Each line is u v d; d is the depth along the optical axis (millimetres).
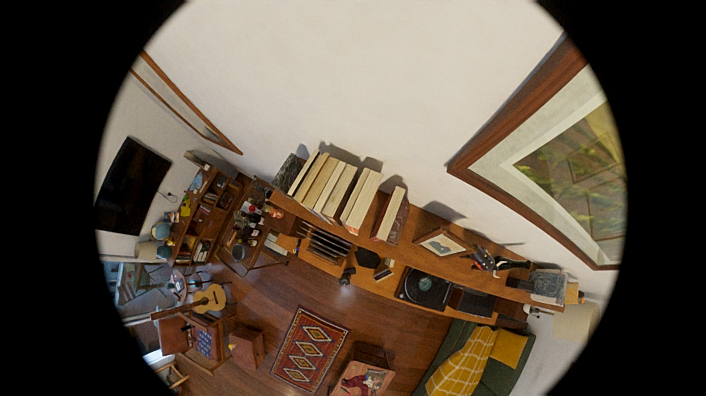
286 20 110
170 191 1077
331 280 1732
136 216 682
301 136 390
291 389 1192
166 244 1089
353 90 199
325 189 306
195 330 1006
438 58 113
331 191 311
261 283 1661
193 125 722
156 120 676
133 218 650
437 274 434
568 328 345
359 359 1302
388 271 978
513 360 769
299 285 1692
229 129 550
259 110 333
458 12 63
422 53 115
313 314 1588
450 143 214
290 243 1104
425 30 91
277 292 1644
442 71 124
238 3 79
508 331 1036
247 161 1067
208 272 1620
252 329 1449
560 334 383
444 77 129
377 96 195
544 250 319
